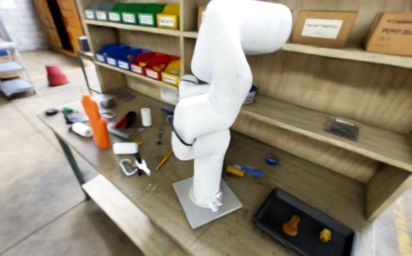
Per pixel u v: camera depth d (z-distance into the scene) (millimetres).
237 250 553
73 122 1047
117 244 1396
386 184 627
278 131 940
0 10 6128
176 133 438
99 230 1479
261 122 978
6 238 1404
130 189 726
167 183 757
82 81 4385
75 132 1039
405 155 546
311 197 725
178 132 441
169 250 1190
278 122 695
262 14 324
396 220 1645
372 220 638
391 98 632
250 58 869
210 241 572
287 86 821
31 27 6847
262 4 332
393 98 629
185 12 755
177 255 1168
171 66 1027
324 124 685
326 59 695
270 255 545
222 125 436
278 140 962
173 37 1095
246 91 378
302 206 667
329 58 688
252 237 587
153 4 955
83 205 1659
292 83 803
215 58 333
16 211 1589
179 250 1192
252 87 811
